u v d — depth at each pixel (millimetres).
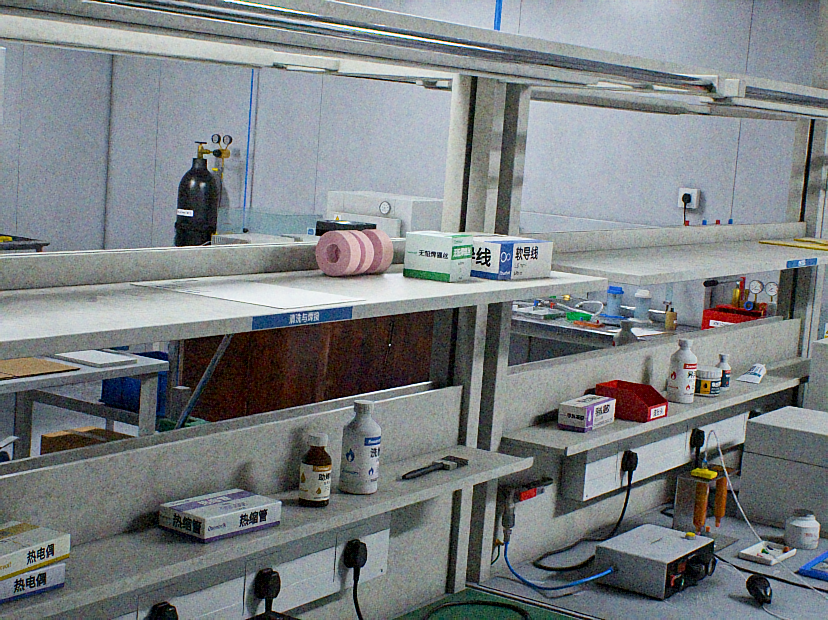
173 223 8421
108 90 8608
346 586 2372
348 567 2357
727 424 3677
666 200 6722
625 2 6773
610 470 3144
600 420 2966
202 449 2119
